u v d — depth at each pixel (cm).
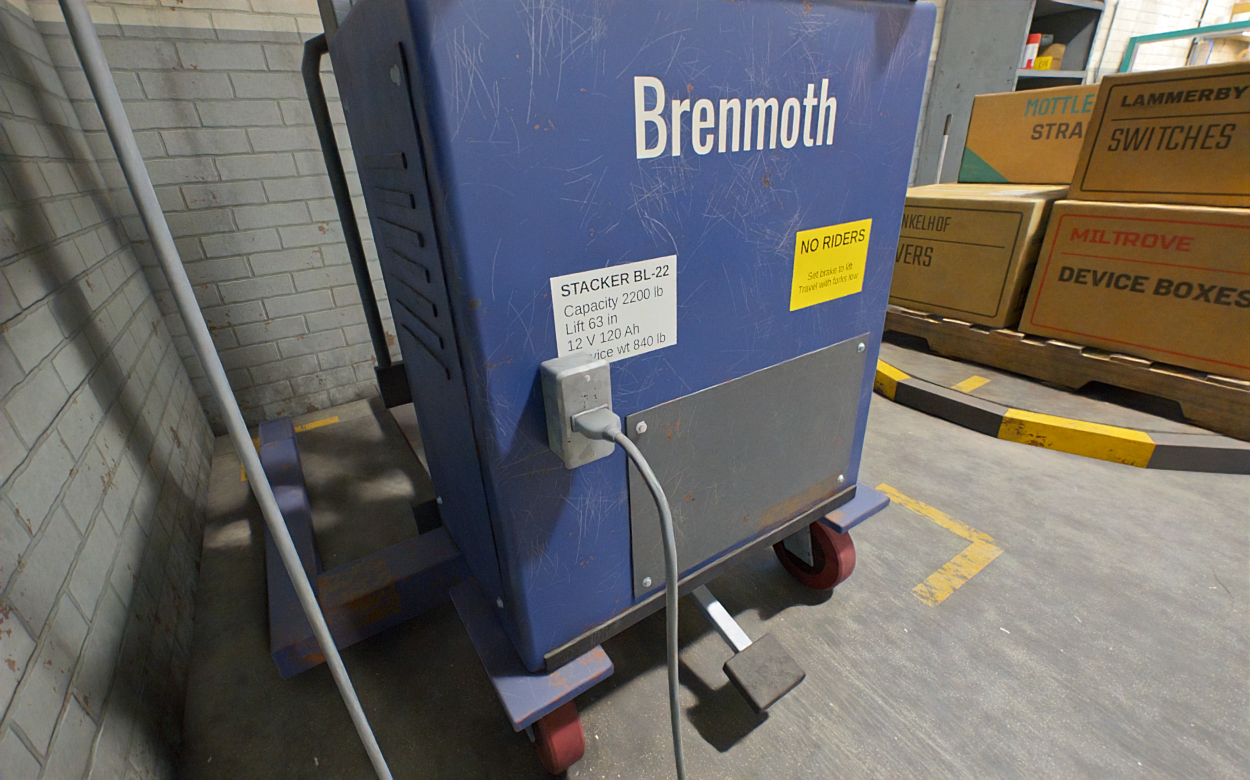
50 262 95.9
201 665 99.8
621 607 71.9
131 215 154.4
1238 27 391.6
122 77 144.3
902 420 169.2
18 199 91.1
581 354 53.7
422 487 149.5
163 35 145.8
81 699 64.4
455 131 41.3
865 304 78.8
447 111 40.6
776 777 77.0
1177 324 141.4
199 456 155.7
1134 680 87.3
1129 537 116.9
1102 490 132.1
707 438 69.3
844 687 88.9
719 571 80.3
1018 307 177.5
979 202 172.3
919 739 80.7
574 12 43.1
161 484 116.2
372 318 91.9
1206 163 133.2
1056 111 188.9
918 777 76.0
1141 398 157.2
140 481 104.9
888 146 69.6
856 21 59.4
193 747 85.7
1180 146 136.1
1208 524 119.3
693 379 64.6
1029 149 198.1
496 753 82.2
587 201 49.3
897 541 119.7
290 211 174.5
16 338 76.1
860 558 115.6
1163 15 462.4
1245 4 510.6
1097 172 150.7
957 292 185.4
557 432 53.2
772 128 58.1
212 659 100.8
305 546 113.8
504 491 55.4
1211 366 138.1
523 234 47.0
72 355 92.6
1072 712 83.1
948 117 304.8
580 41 44.1
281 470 142.7
